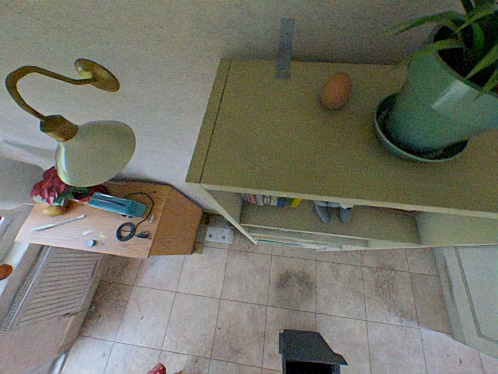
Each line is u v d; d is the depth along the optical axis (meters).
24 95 0.561
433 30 0.172
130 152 0.458
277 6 0.287
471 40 0.171
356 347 1.574
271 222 0.606
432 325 1.612
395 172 0.241
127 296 1.789
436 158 0.232
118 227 1.105
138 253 1.048
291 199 0.615
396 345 1.569
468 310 1.468
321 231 0.589
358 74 0.313
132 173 1.137
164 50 0.375
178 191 1.410
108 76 0.442
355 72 0.315
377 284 1.747
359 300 1.703
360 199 0.230
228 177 0.248
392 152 0.243
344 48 0.331
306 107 0.290
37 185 0.924
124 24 0.338
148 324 1.695
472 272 1.477
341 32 0.309
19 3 0.326
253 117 0.286
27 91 0.542
